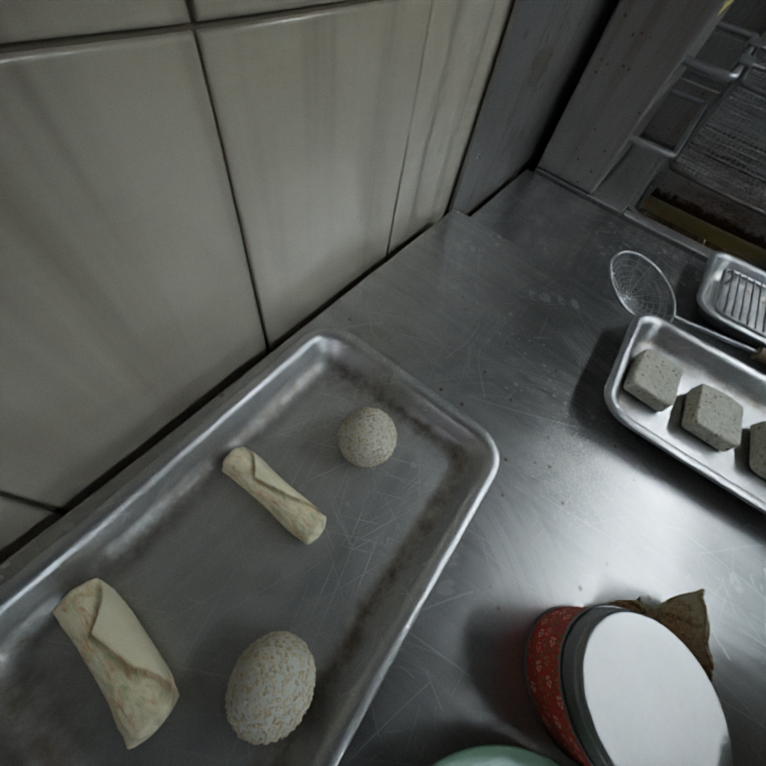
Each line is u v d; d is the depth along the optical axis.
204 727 0.194
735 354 0.509
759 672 0.255
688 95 0.774
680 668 0.195
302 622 0.225
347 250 0.372
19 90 0.129
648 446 0.340
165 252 0.206
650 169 0.788
